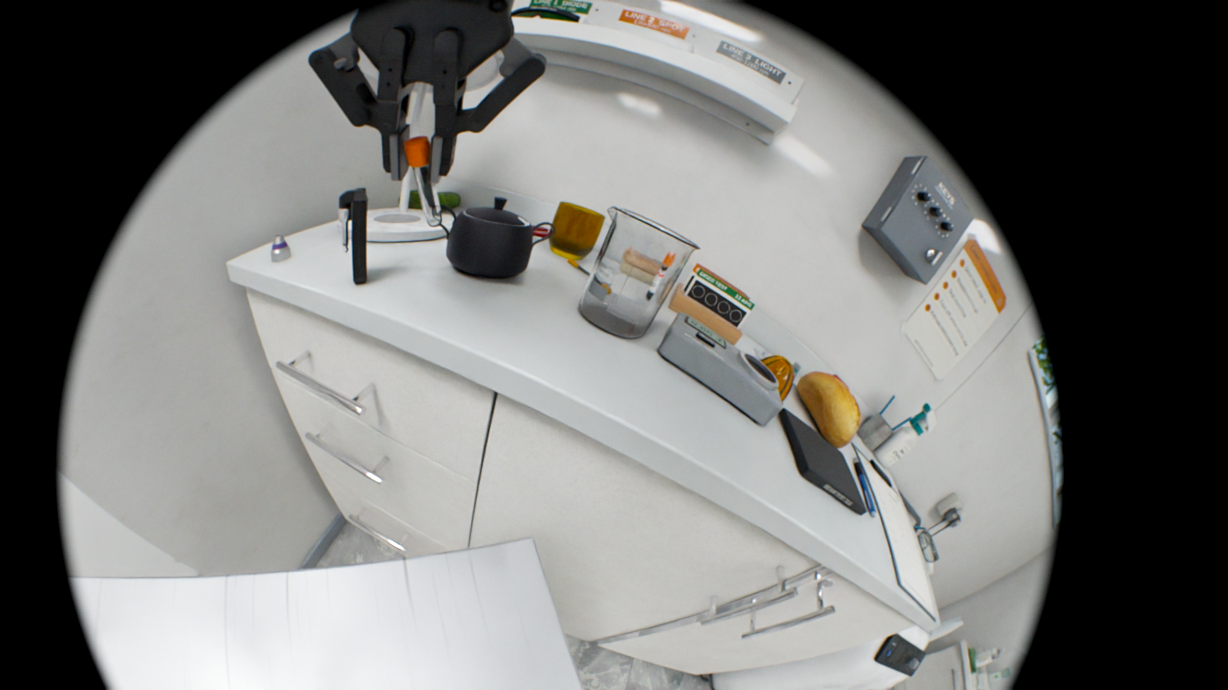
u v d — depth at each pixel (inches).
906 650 14.97
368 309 8.23
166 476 9.48
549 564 19.33
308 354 11.90
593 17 6.13
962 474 17.36
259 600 3.20
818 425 14.70
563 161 15.99
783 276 16.87
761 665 24.82
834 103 5.68
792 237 14.51
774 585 13.29
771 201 13.36
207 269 7.60
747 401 11.10
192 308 7.88
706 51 6.54
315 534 29.76
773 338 20.17
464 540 21.40
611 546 15.19
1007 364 8.17
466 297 10.12
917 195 5.97
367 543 35.39
